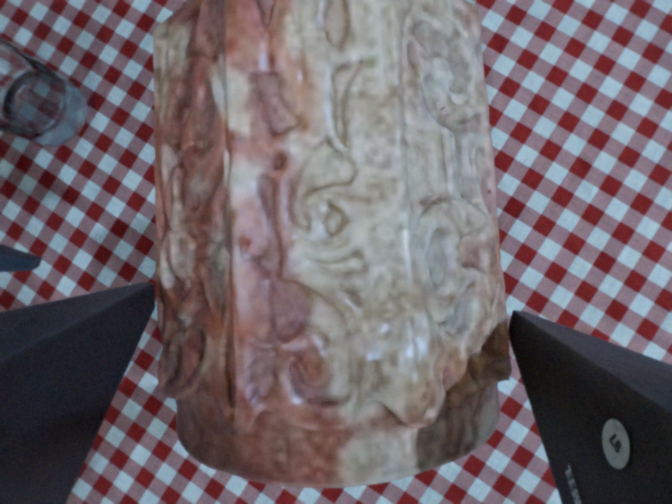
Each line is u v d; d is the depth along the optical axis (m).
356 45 0.086
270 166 0.087
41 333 0.069
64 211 0.411
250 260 0.087
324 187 0.087
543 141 0.377
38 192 0.414
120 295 0.095
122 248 0.405
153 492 0.392
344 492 0.378
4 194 0.417
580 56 0.377
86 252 0.407
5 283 0.413
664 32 0.372
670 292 0.363
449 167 0.096
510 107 0.380
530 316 0.106
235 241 0.087
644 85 0.372
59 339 0.071
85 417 0.081
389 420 0.088
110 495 0.396
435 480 0.372
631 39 0.374
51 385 0.070
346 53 0.086
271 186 0.088
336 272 0.087
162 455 0.393
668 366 0.077
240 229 0.087
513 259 0.375
